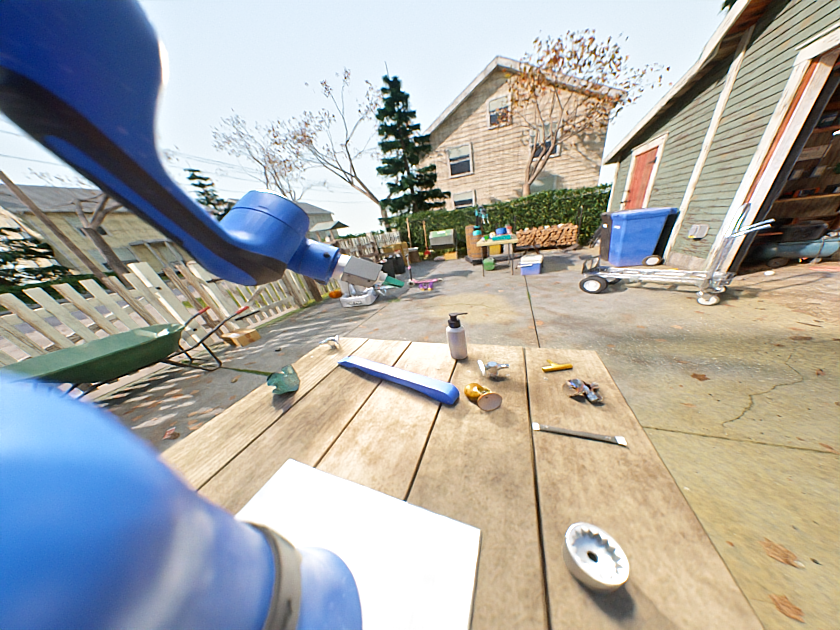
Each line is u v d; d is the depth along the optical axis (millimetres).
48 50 138
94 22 142
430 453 346
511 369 507
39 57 138
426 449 354
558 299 2590
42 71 141
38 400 52
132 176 186
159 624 83
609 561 205
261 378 1846
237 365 2112
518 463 316
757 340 1487
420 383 453
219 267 288
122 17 150
